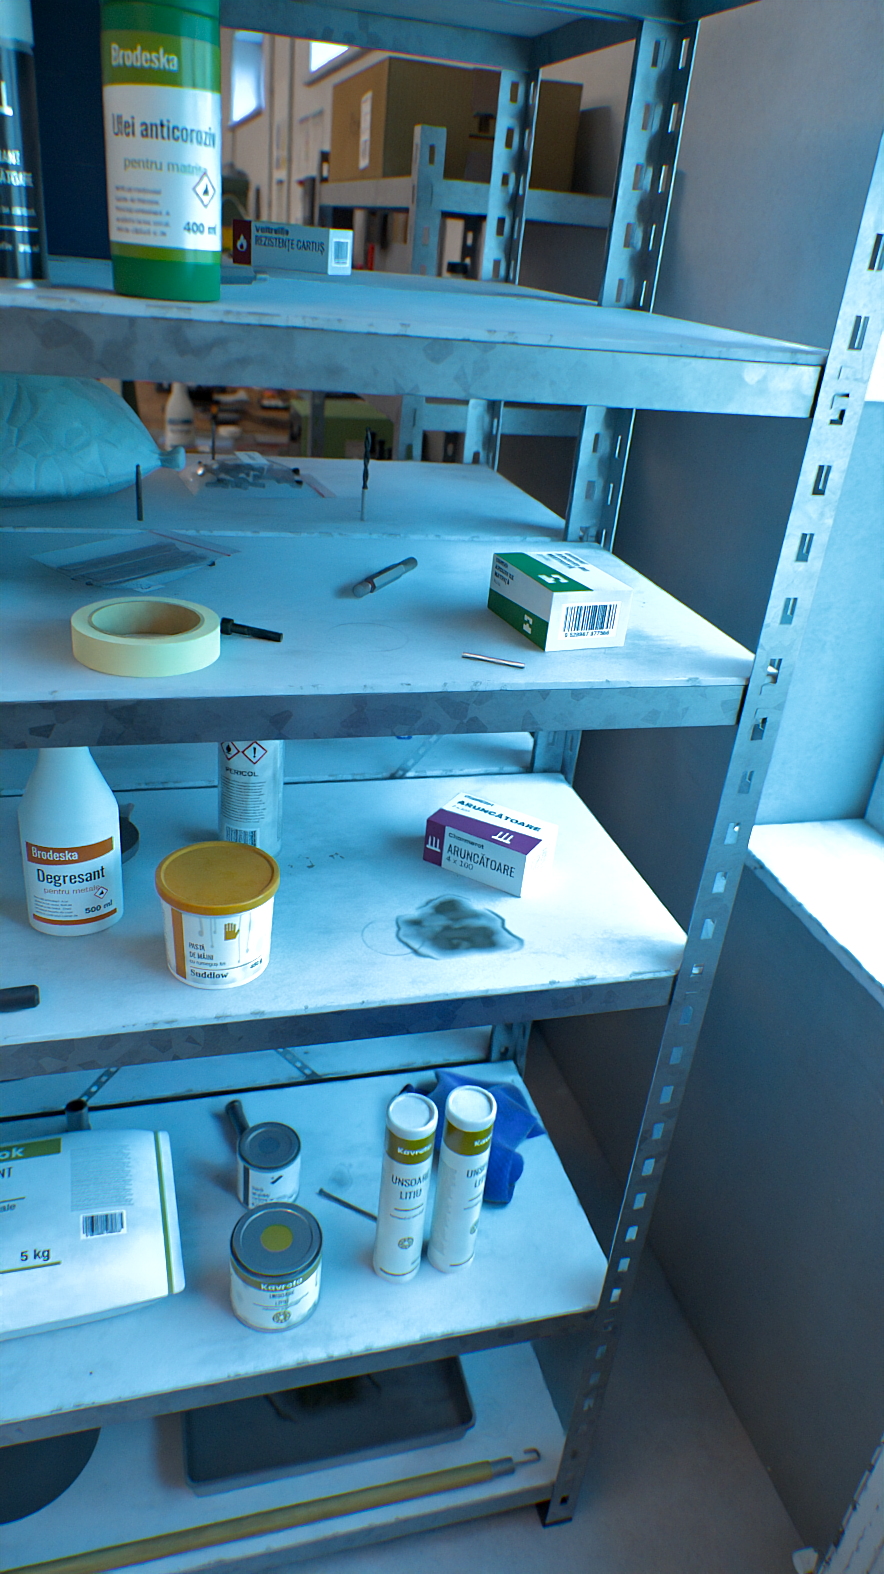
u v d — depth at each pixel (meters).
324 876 1.058
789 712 1.395
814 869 1.370
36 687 0.702
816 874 1.359
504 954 0.969
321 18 1.229
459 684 0.776
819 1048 1.309
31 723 0.705
